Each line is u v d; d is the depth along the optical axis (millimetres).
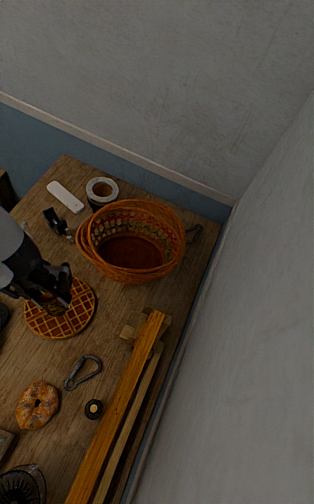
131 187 1084
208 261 992
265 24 595
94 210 964
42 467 671
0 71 939
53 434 699
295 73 636
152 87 779
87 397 745
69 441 698
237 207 933
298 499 181
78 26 738
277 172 609
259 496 213
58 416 717
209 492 284
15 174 1358
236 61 659
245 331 372
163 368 806
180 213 1066
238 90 703
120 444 686
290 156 564
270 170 691
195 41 661
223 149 837
